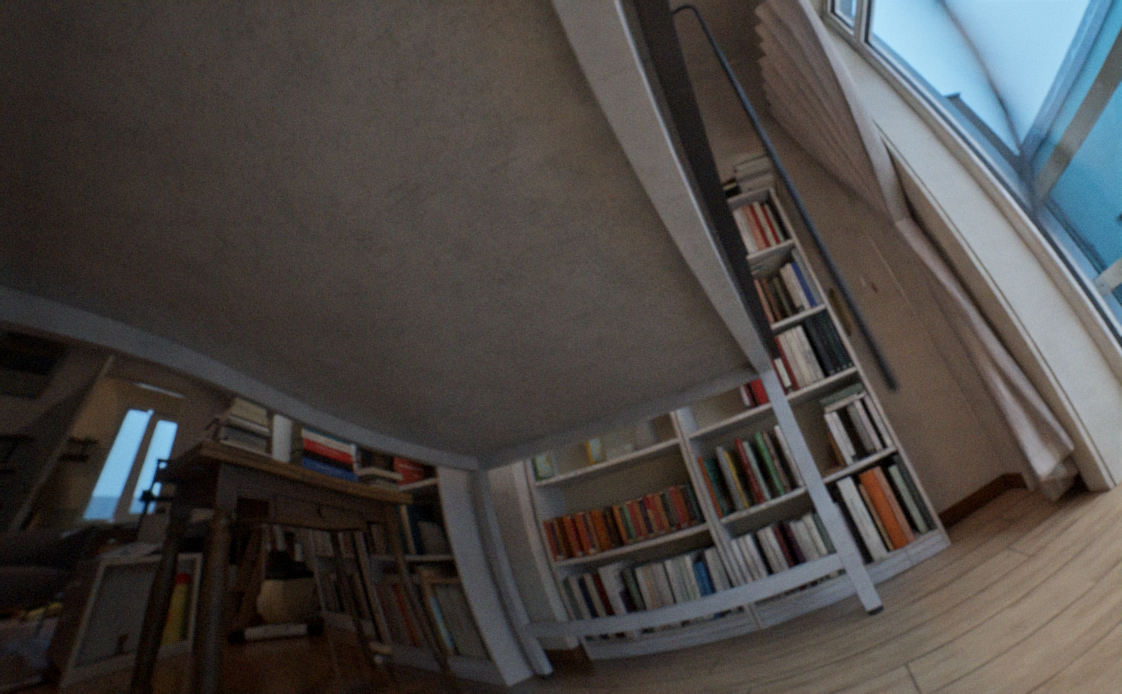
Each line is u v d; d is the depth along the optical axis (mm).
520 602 741
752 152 2366
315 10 88
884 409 1581
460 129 280
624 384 944
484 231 386
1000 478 1391
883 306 1834
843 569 1068
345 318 317
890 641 621
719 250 649
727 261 687
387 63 183
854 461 1269
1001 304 1087
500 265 441
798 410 1555
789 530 1139
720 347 1000
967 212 1250
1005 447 1351
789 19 1590
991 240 1192
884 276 1918
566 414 957
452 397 624
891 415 1567
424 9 177
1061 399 929
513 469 1118
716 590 1015
